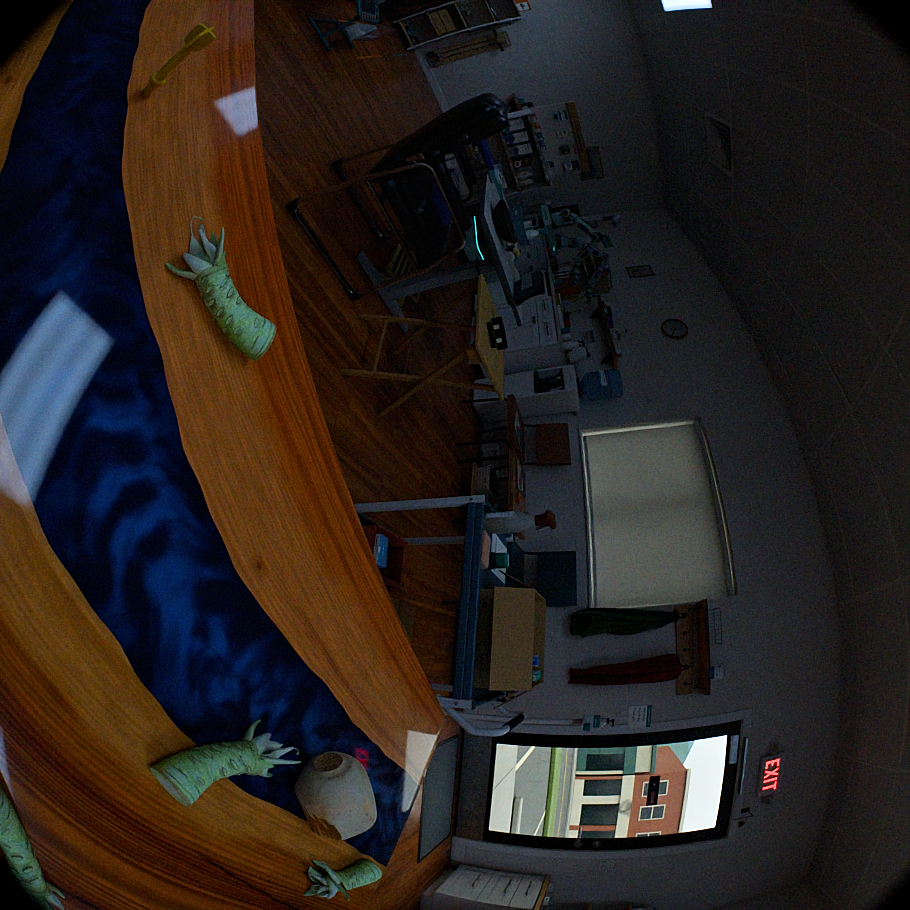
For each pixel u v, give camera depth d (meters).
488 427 3.666
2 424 0.085
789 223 1.741
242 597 0.239
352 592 0.370
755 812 1.262
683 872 1.205
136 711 0.133
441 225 1.541
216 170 0.210
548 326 3.281
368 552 0.408
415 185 1.294
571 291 4.136
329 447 0.364
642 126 3.512
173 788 0.115
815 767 1.212
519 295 1.784
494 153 2.940
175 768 0.127
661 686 2.096
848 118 0.552
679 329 3.424
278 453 0.296
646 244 4.291
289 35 0.966
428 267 1.537
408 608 1.333
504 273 1.695
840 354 1.629
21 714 0.059
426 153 1.119
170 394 0.199
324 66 1.325
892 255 0.810
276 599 0.272
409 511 2.105
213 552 0.222
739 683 1.866
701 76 1.718
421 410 2.394
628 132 3.661
